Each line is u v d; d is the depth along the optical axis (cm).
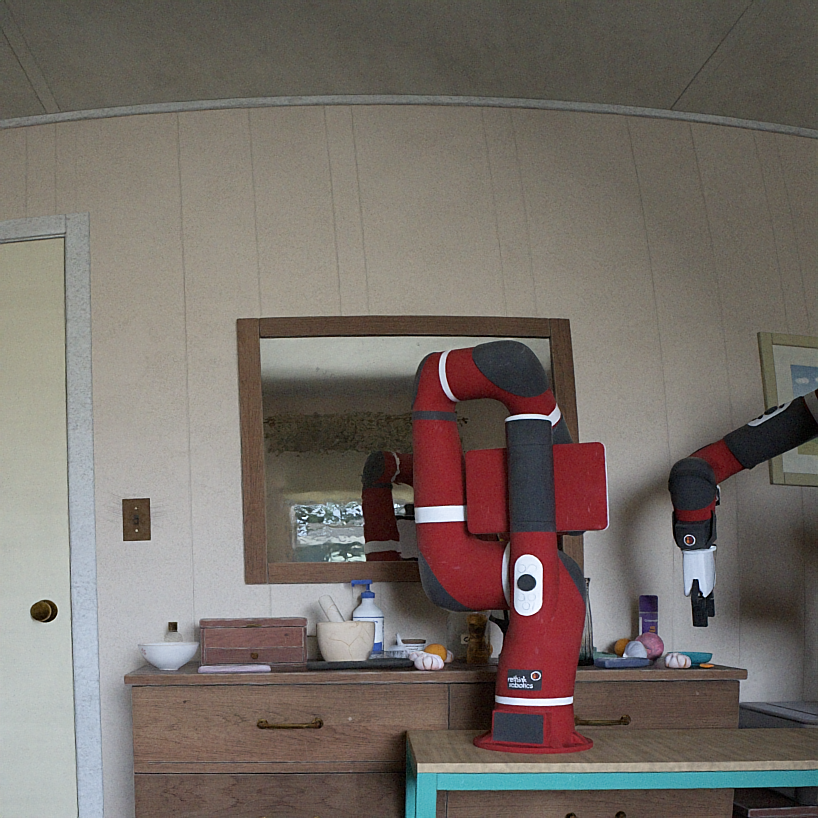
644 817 184.9
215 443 234.5
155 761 197.6
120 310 234.0
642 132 208.9
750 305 210.6
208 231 228.7
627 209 212.5
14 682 248.0
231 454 234.3
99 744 245.2
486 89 208.9
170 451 236.2
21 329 238.1
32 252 235.5
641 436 219.3
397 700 189.7
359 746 191.7
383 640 223.0
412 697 189.2
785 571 217.1
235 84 214.5
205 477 235.7
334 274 225.7
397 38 187.7
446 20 177.6
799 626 218.0
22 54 195.9
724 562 219.5
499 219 218.0
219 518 236.3
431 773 145.1
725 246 209.6
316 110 220.9
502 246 218.8
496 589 163.4
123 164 229.5
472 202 218.4
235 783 195.9
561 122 212.0
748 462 167.7
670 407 217.3
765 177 204.9
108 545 240.8
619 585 224.2
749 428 165.1
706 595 172.3
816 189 202.8
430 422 166.2
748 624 220.1
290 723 193.1
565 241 216.2
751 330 211.4
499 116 214.3
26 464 241.7
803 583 216.6
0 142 233.0
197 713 195.5
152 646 201.9
